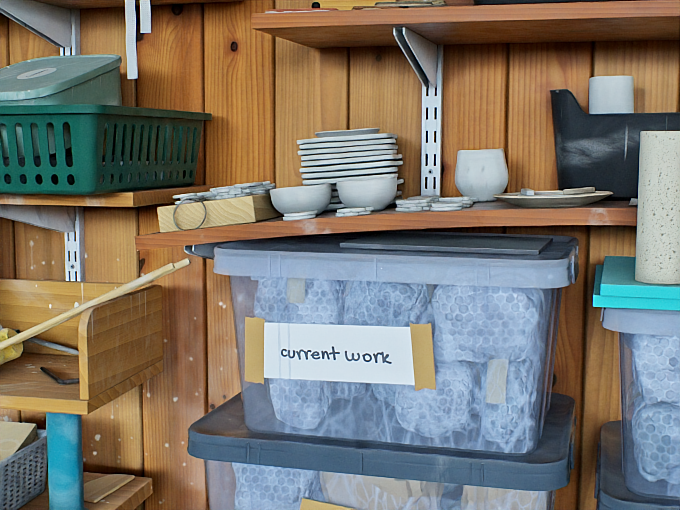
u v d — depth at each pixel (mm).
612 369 1312
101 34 1476
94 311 1174
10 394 1188
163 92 1457
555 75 1294
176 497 1522
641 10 1021
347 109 1382
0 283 1423
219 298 1465
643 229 949
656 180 934
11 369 1322
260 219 1175
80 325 1157
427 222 1074
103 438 1548
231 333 1466
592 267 1306
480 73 1322
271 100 1410
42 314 1414
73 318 1404
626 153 1146
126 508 1326
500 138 1323
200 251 1204
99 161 1135
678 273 941
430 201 1144
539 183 1315
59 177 1133
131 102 1473
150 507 1537
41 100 1158
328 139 1235
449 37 1227
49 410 1172
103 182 1153
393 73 1355
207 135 1444
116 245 1506
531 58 1301
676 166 928
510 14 1059
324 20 1119
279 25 1135
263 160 1423
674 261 938
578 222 1028
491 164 1216
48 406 1172
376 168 1240
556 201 1048
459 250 1127
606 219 1019
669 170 928
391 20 1097
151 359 1351
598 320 1311
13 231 1559
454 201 1124
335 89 1381
